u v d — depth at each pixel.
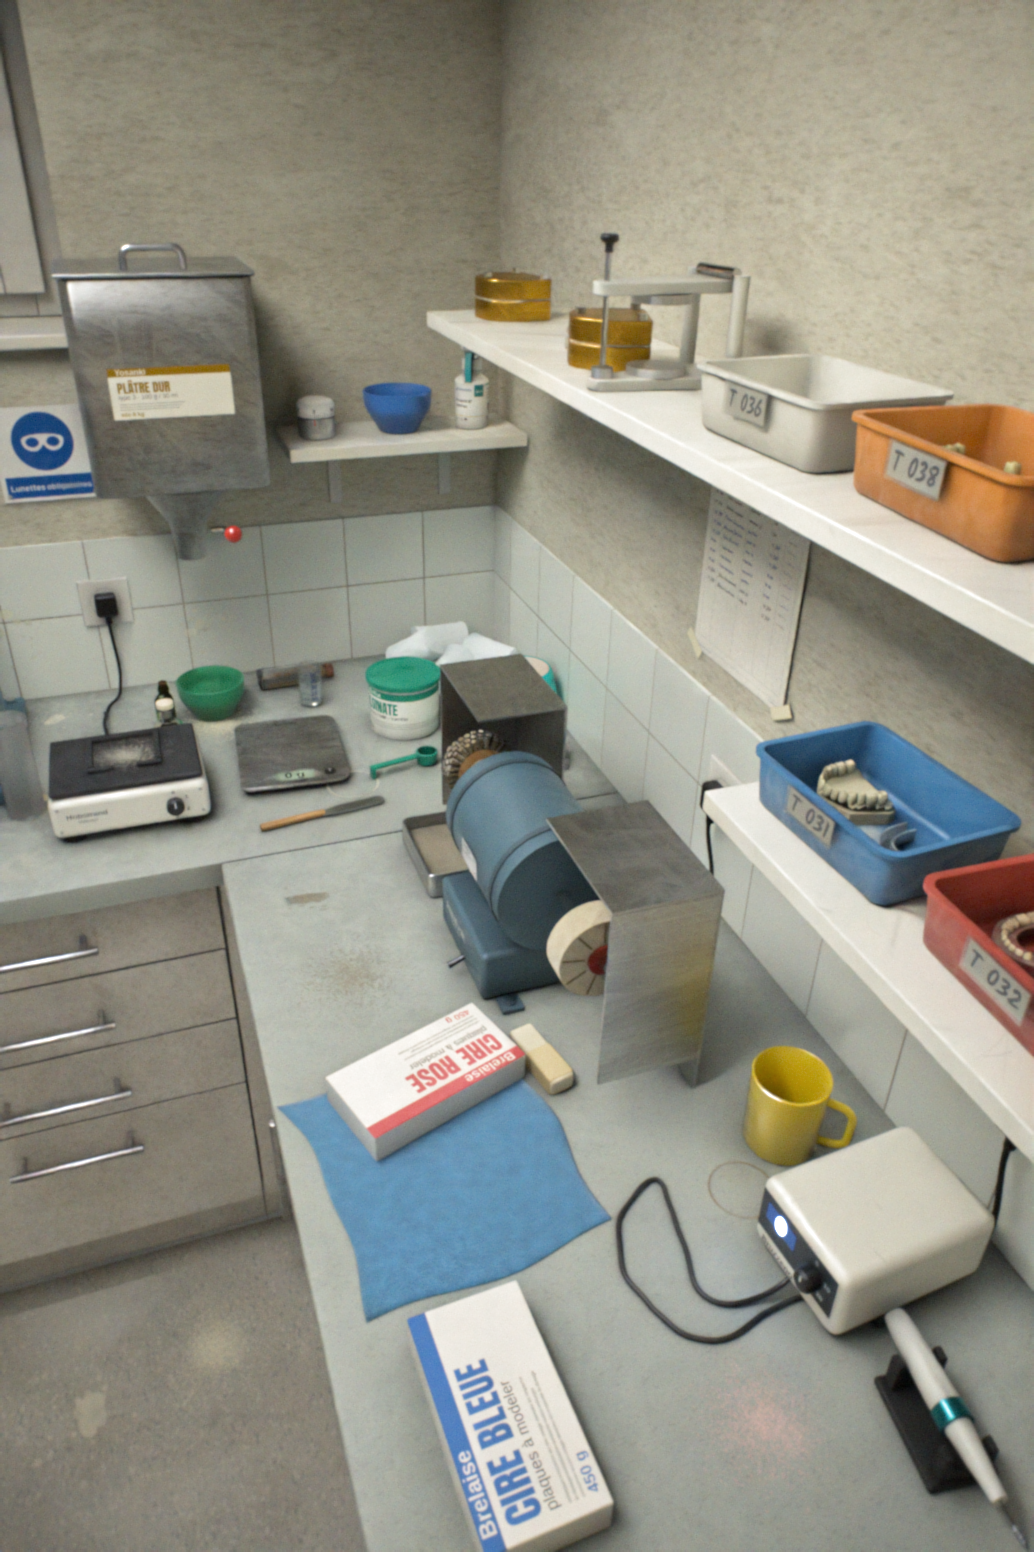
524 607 1.974
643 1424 0.862
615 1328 0.931
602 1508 0.778
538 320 1.462
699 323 1.258
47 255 1.758
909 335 0.935
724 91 1.138
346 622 2.061
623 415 0.989
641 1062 1.116
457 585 2.101
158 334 1.509
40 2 1.469
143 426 1.561
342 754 1.743
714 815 0.944
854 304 0.996
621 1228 1.017
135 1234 1.962
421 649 1.957
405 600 2.079
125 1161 1.780
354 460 1.921
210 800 1.650
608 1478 0.827
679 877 1.045
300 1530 1.604
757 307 1.143
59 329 1.690
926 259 0.902
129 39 1.521
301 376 1.821
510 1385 0.852
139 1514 1.618
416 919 1.410
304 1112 1.128
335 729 1.815
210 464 1.618
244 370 1.570
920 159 0.890
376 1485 0.820
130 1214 1.844
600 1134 1.112
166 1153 1.802
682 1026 1.109
